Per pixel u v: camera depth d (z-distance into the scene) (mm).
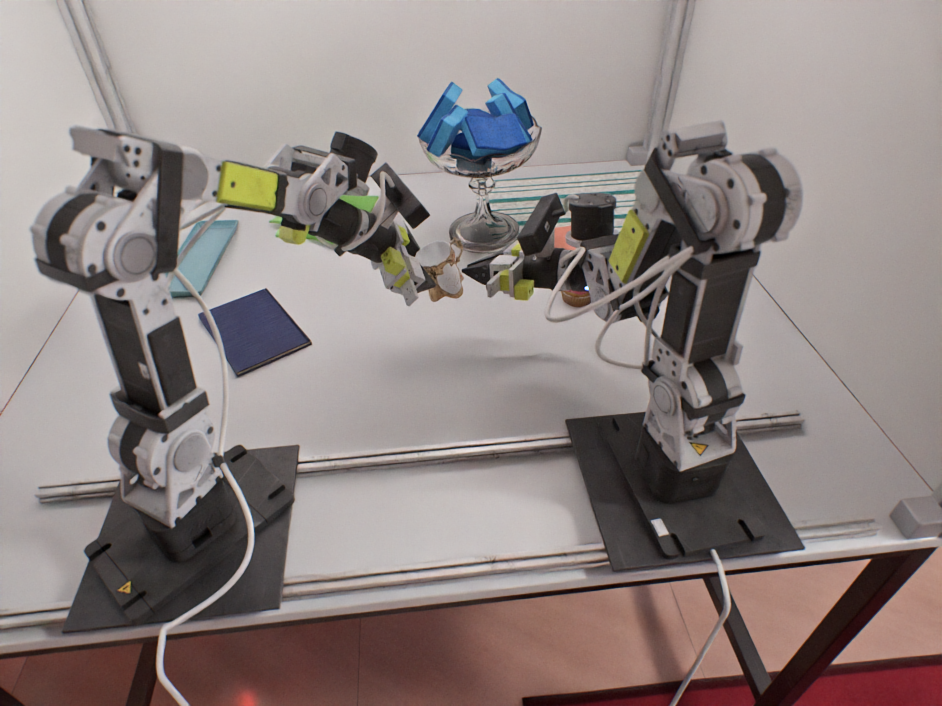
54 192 1108
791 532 715
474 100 1415
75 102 1206
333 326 1063
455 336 1037
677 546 704
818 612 1513
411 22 1294
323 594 687
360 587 684
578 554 709
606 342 1018
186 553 685
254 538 722
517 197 1404
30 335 1005
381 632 1495
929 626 1482
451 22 1303
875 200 841
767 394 921
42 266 504
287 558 730
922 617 1499
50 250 491
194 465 644
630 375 957
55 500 794
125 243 496
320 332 1052
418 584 694
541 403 915
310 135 1427
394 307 1102
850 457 828
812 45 941
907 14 763
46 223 491
